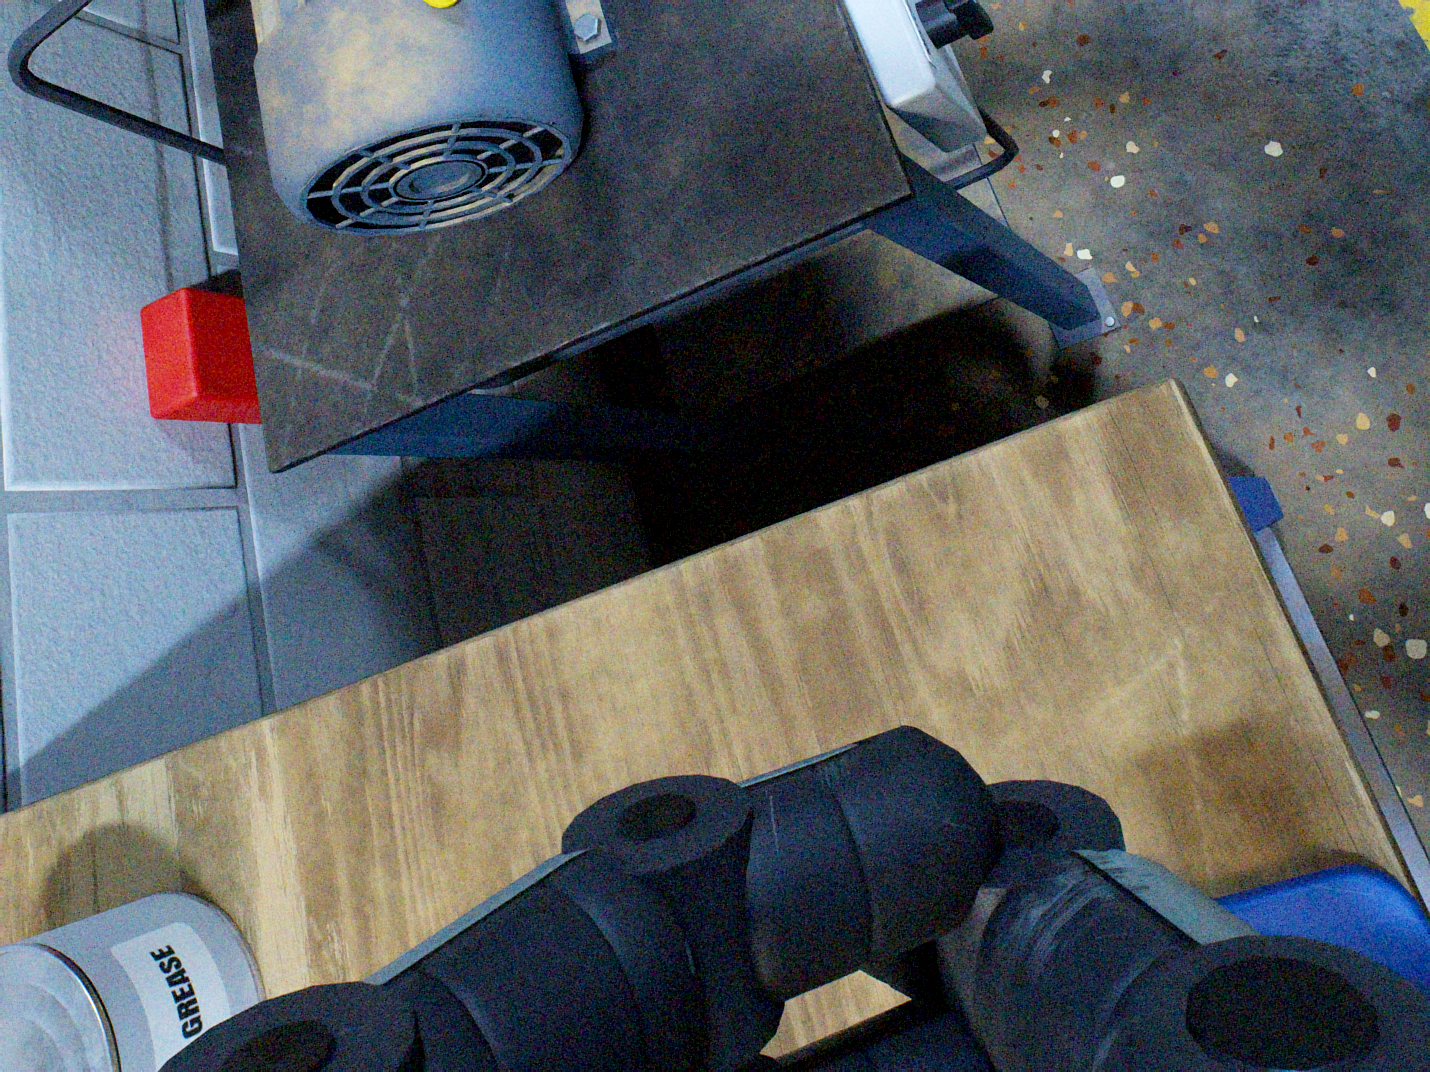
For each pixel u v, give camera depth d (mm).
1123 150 1444
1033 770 494
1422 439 1245
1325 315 1312
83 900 642
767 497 1484
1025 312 1432
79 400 913
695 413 1367
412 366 853
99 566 870
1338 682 1046
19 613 805
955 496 536
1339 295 1313
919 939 108
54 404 894
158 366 966
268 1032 85
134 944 566
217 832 624
